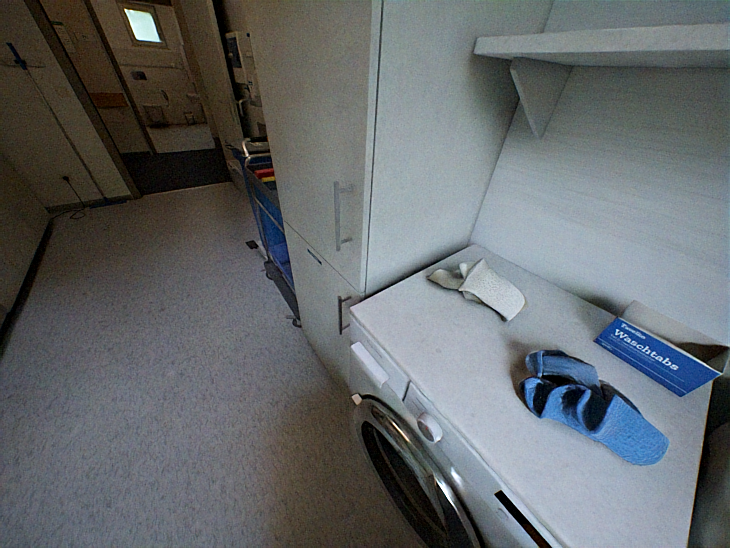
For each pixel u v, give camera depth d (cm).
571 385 41.2
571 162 63.3
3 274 153.0
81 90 232.9
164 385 127.6
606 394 42.8
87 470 99.9
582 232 66.5
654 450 35.4
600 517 33.9
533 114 56.8
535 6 52.9
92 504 92.4
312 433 114.0
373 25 35.8
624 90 52.4
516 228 79.7
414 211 64.1
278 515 92.5
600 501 35.2
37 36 206.5
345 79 43.6
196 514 91.6
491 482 39.9
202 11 197.2
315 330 121.2
